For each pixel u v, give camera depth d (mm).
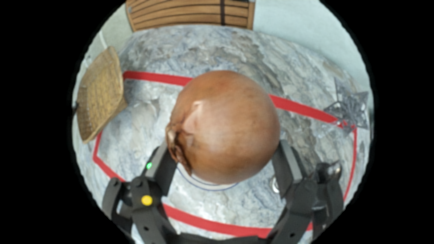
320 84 426
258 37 519
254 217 280
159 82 436
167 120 384
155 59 485
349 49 447
